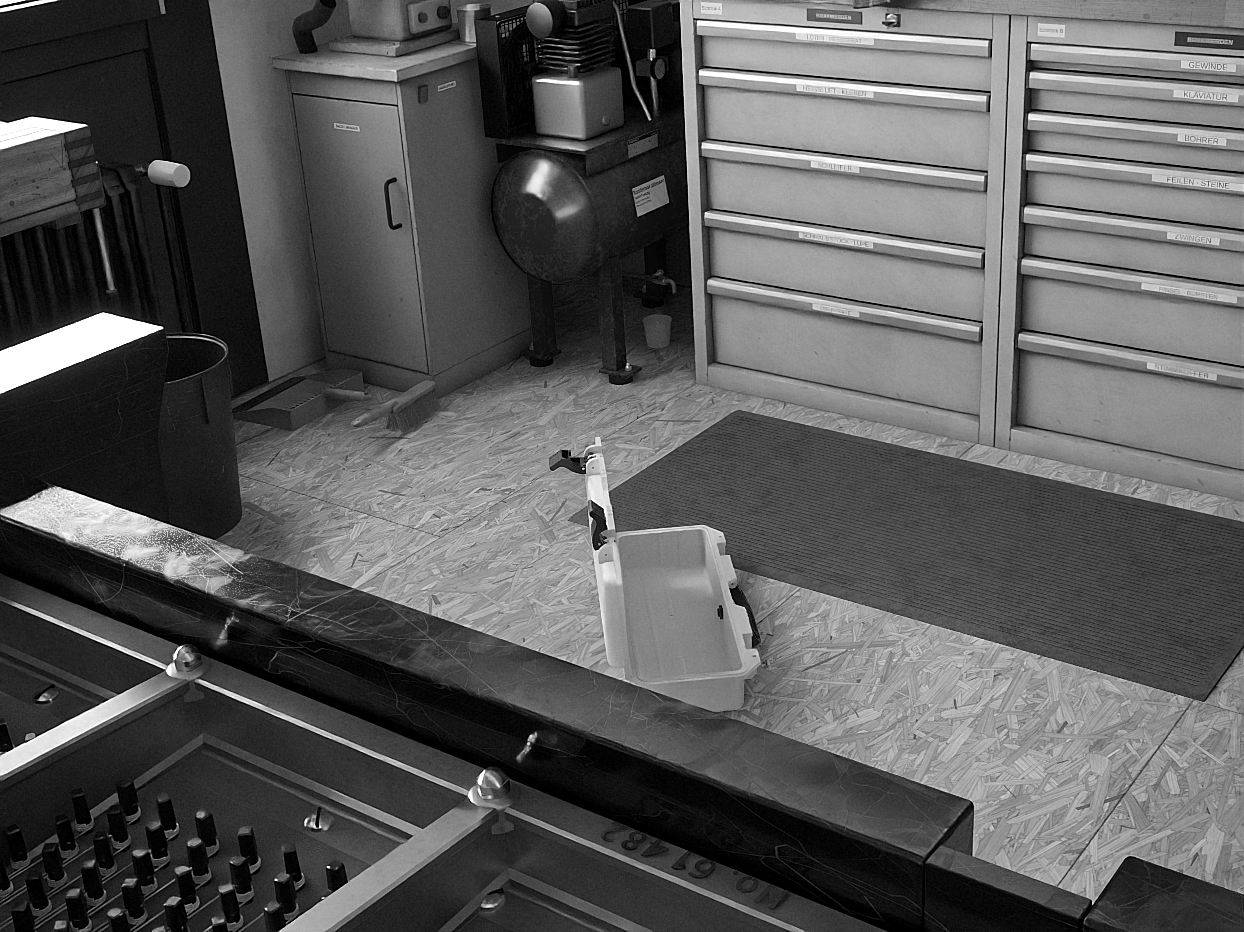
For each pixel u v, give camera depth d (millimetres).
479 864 725
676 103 3827
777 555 2969
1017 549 2937
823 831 647
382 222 3618
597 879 709
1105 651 2620
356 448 3520
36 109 3283
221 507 3160
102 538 909
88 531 918
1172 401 3097
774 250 3502
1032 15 2933
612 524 2519
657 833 706
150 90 3490
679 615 2804
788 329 3556
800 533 3040
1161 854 2178
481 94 3589
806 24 3231
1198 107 2868
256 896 743
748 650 2553
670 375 3787
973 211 3195
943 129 3168
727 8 3323
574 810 721
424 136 3526
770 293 3521
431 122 3534
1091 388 3186
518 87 3737
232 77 3627
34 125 2570
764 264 3530
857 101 3255
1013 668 2601
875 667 2628
